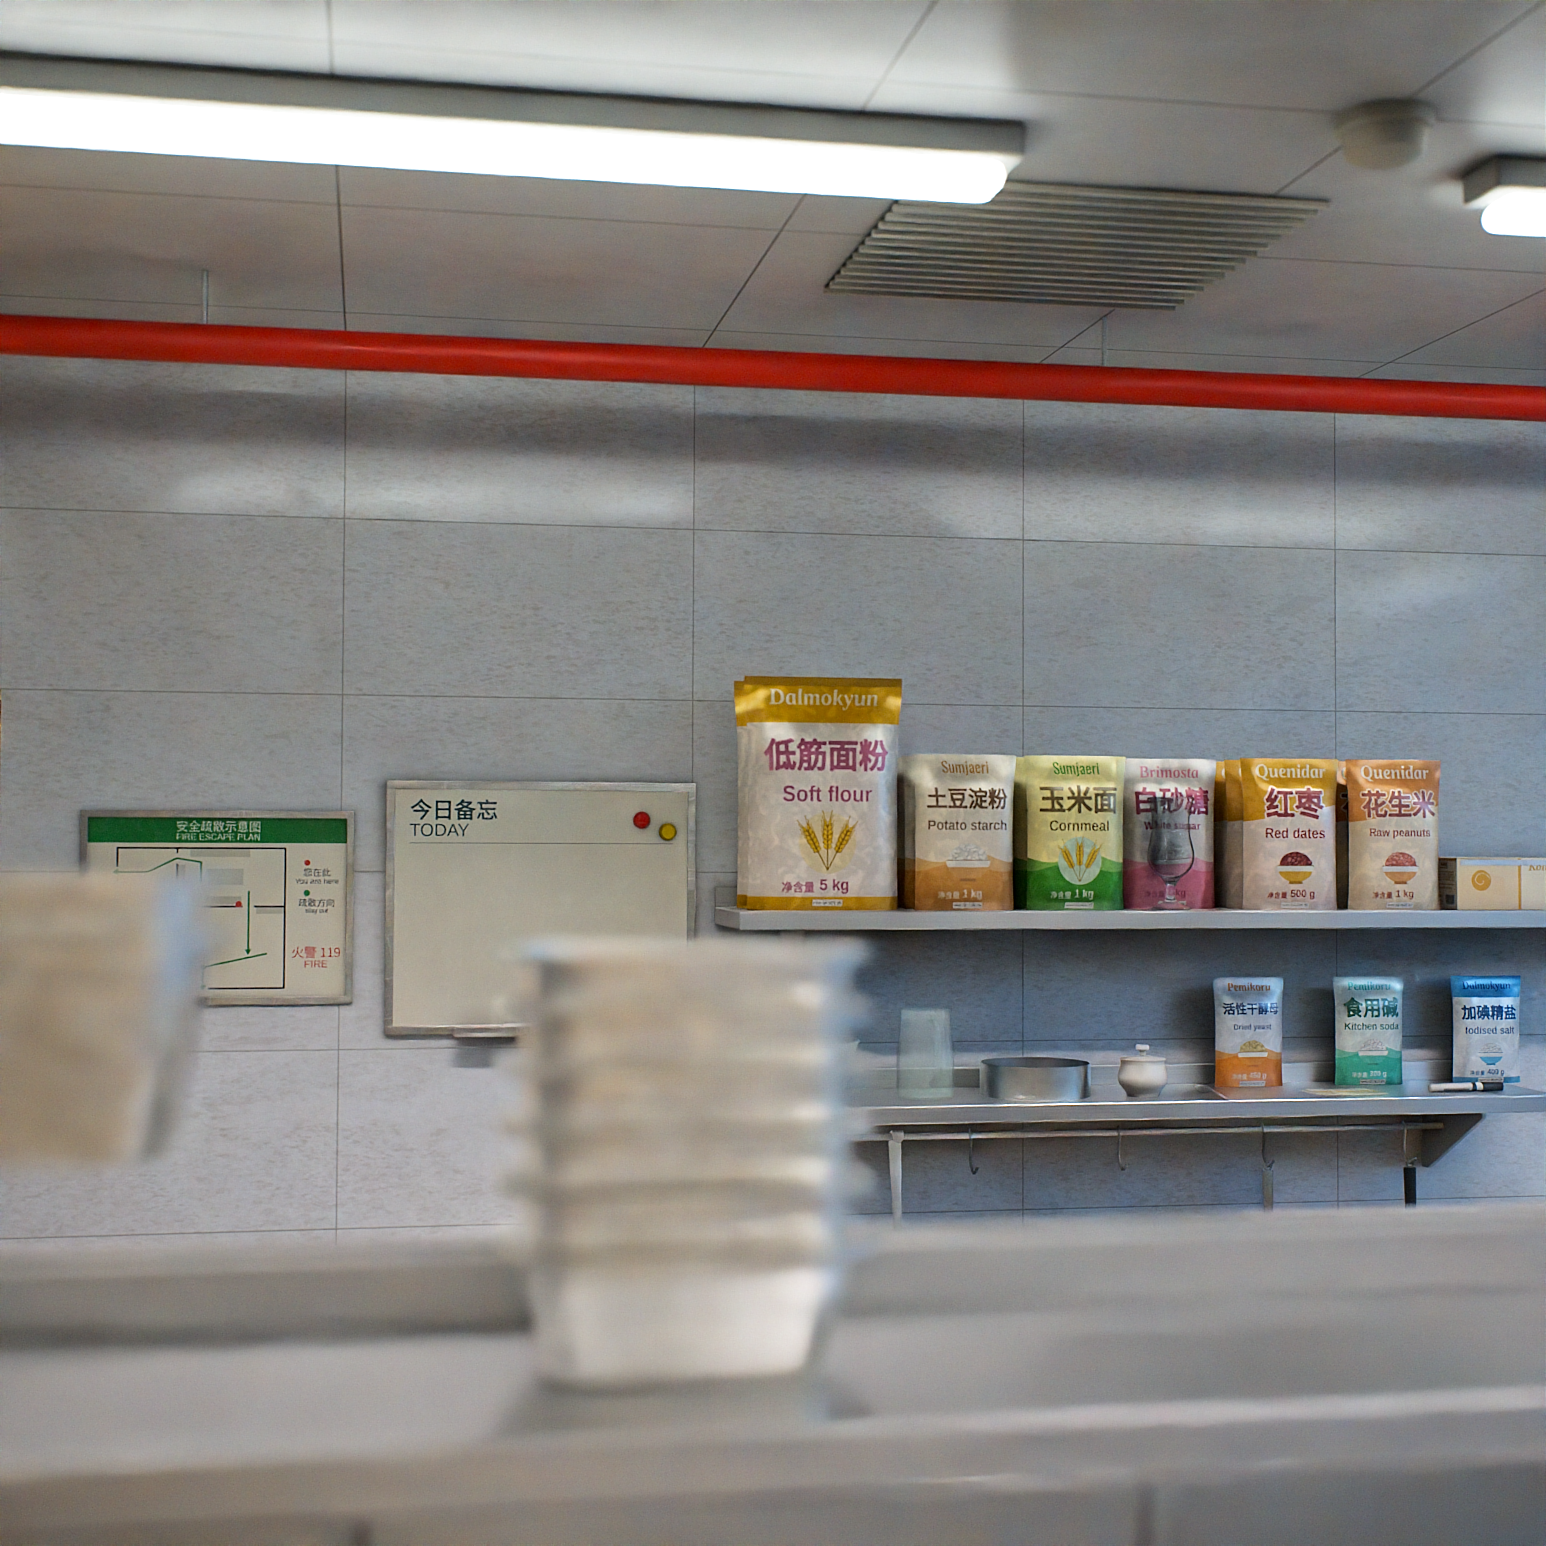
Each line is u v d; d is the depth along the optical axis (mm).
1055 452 3929
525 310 3467
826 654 3839
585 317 3512
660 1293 998
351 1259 1130
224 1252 1130
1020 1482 956
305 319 3535
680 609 3794
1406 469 4055
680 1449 929
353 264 3197
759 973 1011
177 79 2379
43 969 927
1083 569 3932
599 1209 993
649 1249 998
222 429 3659
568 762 3749
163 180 2796
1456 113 2519
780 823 3578
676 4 2200
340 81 2412
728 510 3815
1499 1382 1025
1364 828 3763
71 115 2365
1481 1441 996
